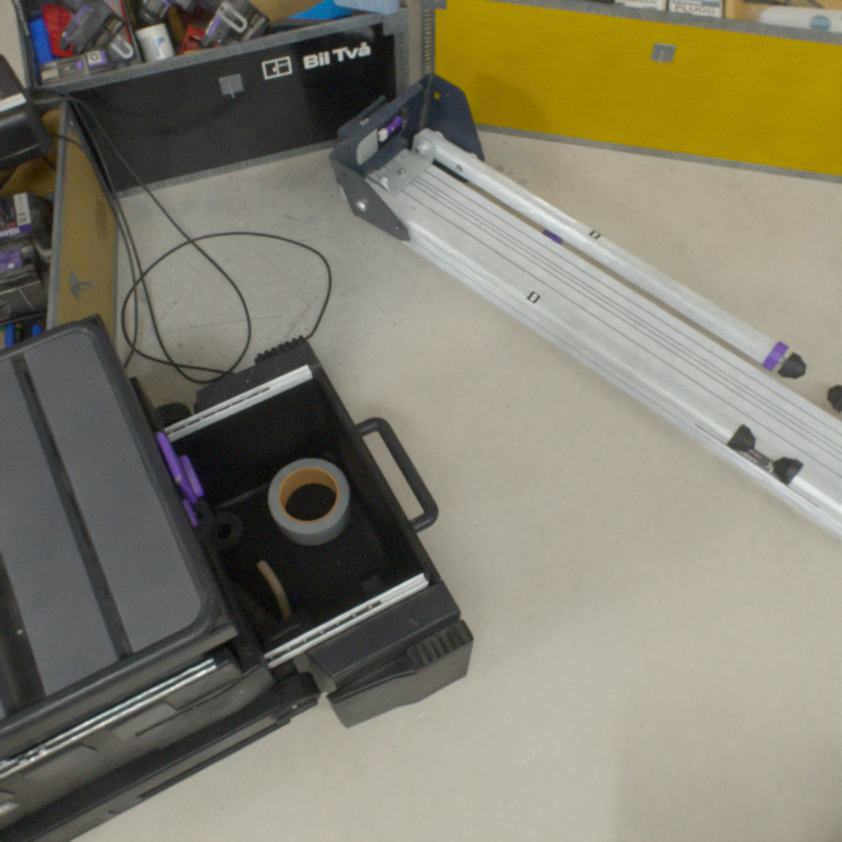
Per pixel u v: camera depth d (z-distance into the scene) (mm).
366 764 1078
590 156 1552
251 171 1554
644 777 1063
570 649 1139
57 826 816
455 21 1398
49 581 683
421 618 892
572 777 1065
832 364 1336
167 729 776
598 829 1037
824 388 1316
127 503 713
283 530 1149
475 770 1072
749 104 1410
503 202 1506
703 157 1525
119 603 673
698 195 1503
